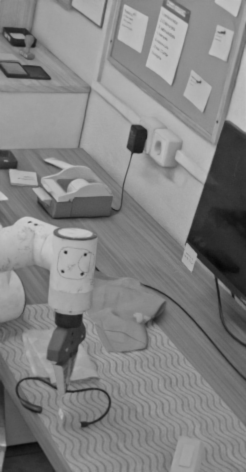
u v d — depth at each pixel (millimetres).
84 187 2667
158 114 2810
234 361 2217
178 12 2669
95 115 3144
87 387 2023
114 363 2119
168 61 2721
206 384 2114
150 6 2796
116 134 3029
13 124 3100
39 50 3387
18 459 2911
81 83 3159
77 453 1833
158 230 2736
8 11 3460
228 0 2464
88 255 1782
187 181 2694
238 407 2062
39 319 2217
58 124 3172
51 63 3284
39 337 2124
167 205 2790
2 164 2893
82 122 3208
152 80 2805
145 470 1827
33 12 3503
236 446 1942
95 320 2250
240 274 2166
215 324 2345
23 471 2869
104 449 1858
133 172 2949
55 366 1827
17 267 1828
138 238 2669
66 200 2661
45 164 2991
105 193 2707
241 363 2215
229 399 2082
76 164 3036
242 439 1966
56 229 1813
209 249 2266
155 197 2845
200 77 2591
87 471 1794
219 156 2239
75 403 1967
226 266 2210
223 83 2503
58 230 1807
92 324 2241
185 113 2663
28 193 2788
